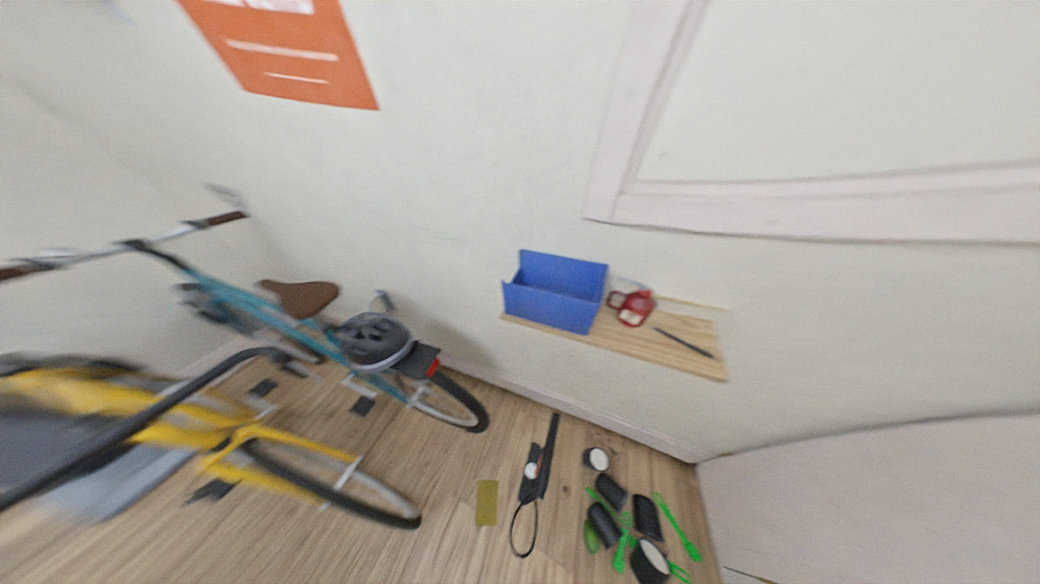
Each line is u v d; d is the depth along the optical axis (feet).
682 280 1.845
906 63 1.077
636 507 3.382
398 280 3.488
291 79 1.970
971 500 1.789
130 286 4.246
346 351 2.351
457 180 1.972
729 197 1.392
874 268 1.472
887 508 2.021
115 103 3.065
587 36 1.212
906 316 1.594
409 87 1.651
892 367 1.823
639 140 1.376
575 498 3.614
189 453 4.338
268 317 3.733
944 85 1.094
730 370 2.302
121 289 4.201
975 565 1.766
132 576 3.643
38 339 3.919
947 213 1.254
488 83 1.462
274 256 4.565
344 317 5.591
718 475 3.288
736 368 2.260
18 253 3.695
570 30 1.221
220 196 3.688
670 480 3.729
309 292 2.417
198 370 5.019
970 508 1.789
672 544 3.332
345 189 2.570
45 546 3.980
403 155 2.011
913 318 1.593
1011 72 1.067
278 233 3.855
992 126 1.135
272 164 2.750
